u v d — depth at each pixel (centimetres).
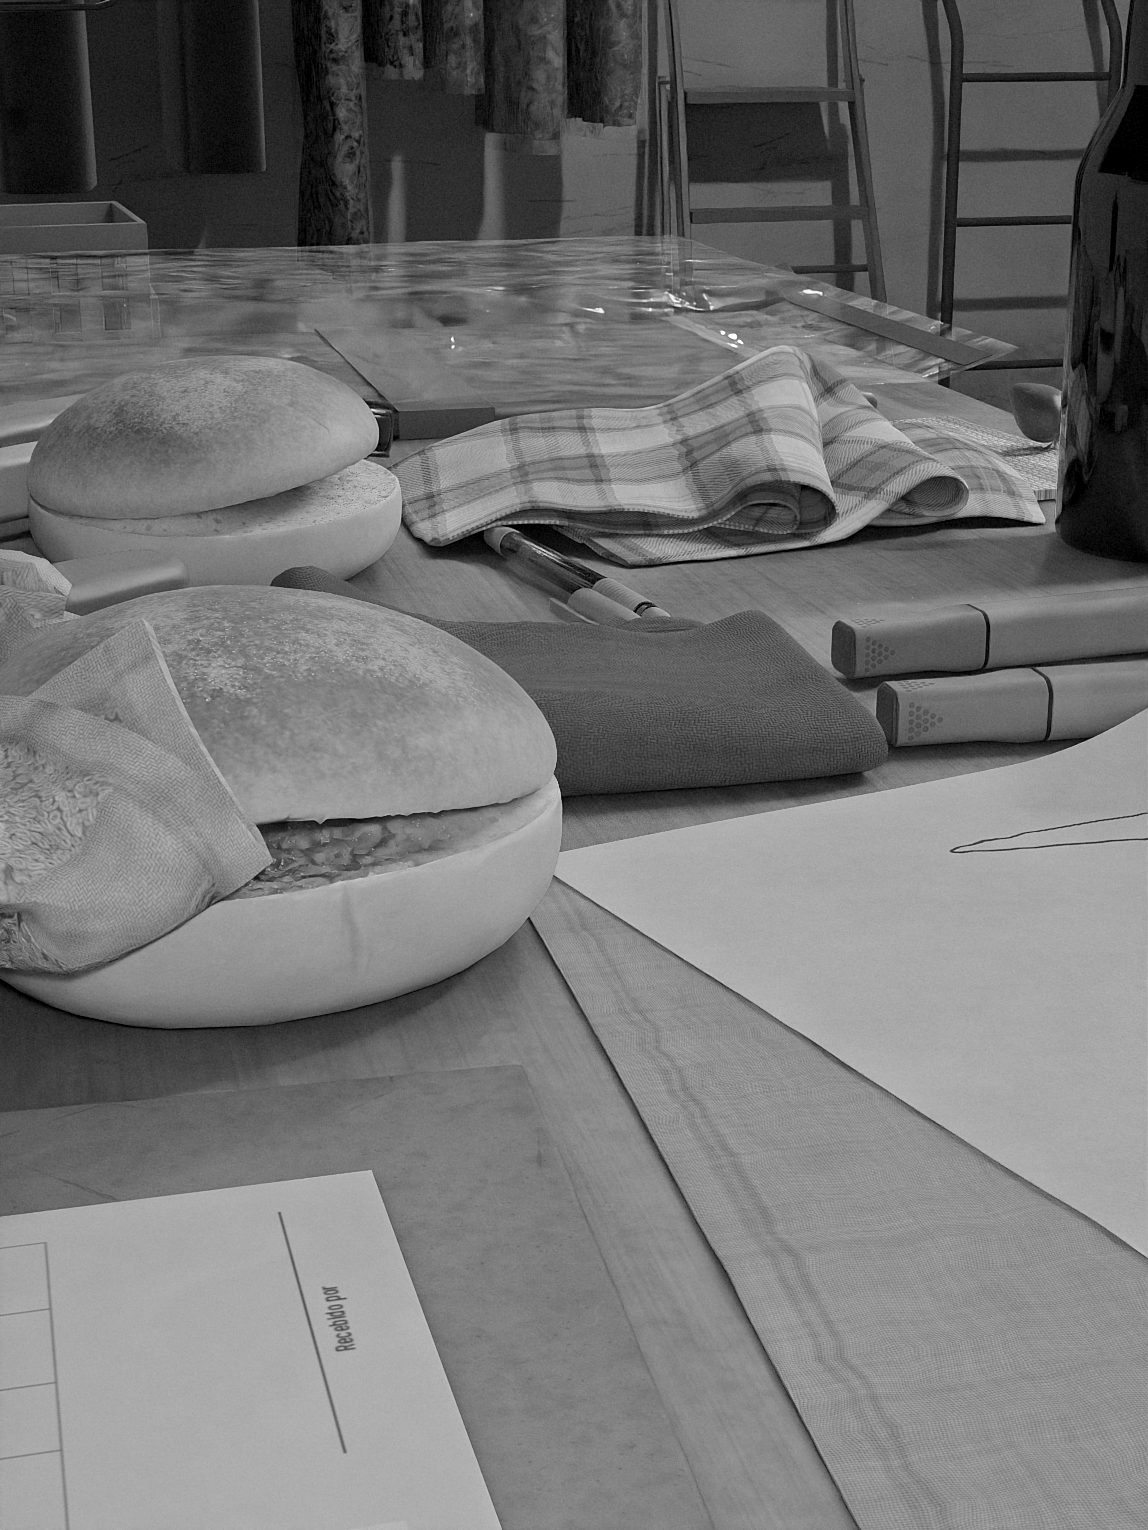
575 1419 27.9
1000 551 74.1
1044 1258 32.0
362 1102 36.0
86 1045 39.0
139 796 36.0
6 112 368.8
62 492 66.9
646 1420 27.9
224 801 36.8
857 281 481.4
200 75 374.7
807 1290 31.2
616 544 73.5
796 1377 29.3
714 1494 27.1
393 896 38.3
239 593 41.6
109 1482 26.5
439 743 39.0
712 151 465.8
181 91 379.7
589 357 108.4
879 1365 29.5
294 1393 28.2
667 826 49.3
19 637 43.8
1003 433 92.2
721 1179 34.2
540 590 69.4
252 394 67.3
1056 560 72.8
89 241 249.4
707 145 465.2
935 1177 34.3
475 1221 32.5
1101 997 40.3
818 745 51.3
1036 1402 28.7
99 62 432.9
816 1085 37.2
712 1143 35.3
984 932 43.1
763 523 75.7
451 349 111.4
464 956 40.1
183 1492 26.3
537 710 42.5
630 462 79.3
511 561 73.1
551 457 80.2
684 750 50.6
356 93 390.6
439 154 453.1
